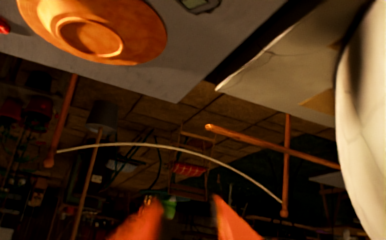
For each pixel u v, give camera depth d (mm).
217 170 5779
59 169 7614
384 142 466
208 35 673
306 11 592
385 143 464
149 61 794
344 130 606
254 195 7280
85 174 4872
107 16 618
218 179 5915
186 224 9753
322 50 670
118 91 3448
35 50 820
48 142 5629
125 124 4316
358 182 571
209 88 3122
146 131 4452
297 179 5603
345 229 4551
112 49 709
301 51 682
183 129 4195
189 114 3739
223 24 636
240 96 897
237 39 672
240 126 3854
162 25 654
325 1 552
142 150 5295
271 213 9145
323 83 782
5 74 2564
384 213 508
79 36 681
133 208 11871
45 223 10447
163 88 912
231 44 690
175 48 730
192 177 6521
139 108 3778
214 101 3354
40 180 8660
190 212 11227
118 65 831
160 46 718
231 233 117
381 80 471
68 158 6498
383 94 464
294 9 631
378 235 570
